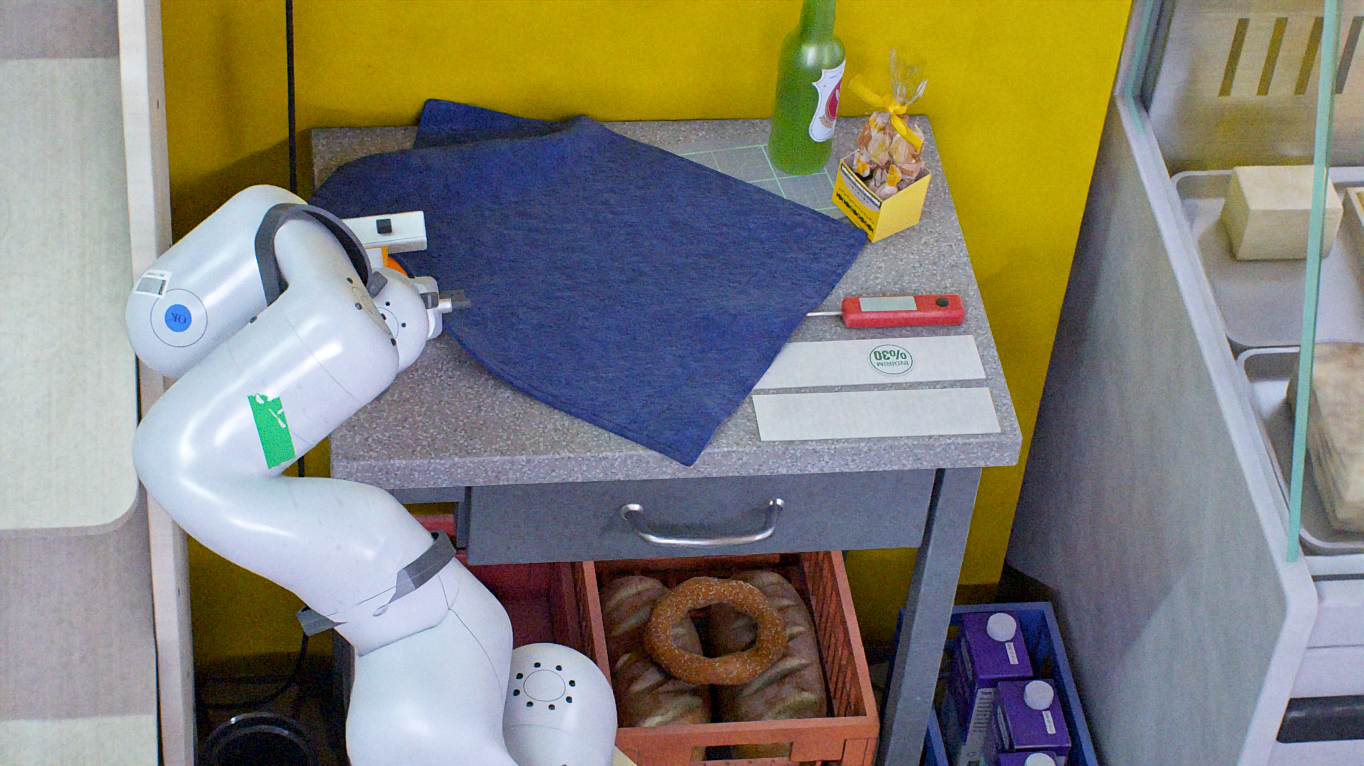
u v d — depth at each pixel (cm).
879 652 350.7
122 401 215.8
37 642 240.3
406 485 257.8
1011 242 308.3
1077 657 332.5
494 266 273.4
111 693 239.1
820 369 267.2
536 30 281.9
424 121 286.8
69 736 237.2
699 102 290.3
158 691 272.5
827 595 317.7
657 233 278.2
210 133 285.8
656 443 258.8
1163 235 297.5
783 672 310.1
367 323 183.0
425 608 186.1
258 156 288.5
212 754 297.3
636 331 268.6
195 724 312.1
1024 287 313.0
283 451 184.0
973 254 308.9
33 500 211.7
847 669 307.8
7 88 225.8
